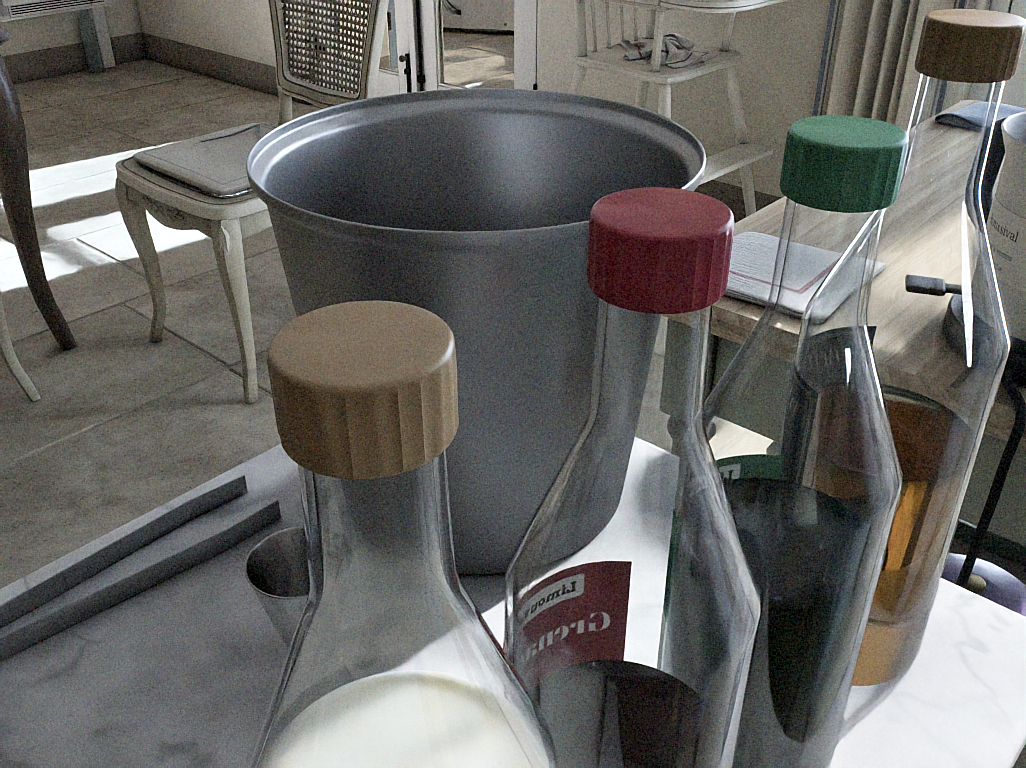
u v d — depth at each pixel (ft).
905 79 7.765
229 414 6.951
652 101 10.005
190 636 1.558
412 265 1.300
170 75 15.511
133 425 6.836
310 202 1.725
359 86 7.095
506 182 1.911
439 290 1.317
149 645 1.542
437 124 1.857
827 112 8.353
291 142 1.666
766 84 9.081
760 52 8.998
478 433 1.469
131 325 8.139
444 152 1.882
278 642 1.546
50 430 6.789
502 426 1.464
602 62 8.284
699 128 9.752
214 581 1.667
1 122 6.765
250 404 7.064
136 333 8.017
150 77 15.407
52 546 5.731
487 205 1.934
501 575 1.676
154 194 6.690
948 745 1.371
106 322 8.189
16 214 7.145
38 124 13.207
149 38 16.242
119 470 6.378
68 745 1.380
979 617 1.584
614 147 1.780
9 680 1.482
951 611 1.596
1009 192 2.272
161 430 6.779
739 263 2.898
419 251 1.283
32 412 6.990
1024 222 2.233
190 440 6.671
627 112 1.758
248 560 1.287
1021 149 2.184
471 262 1.287
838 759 1.352
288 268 1.487
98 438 6.699
